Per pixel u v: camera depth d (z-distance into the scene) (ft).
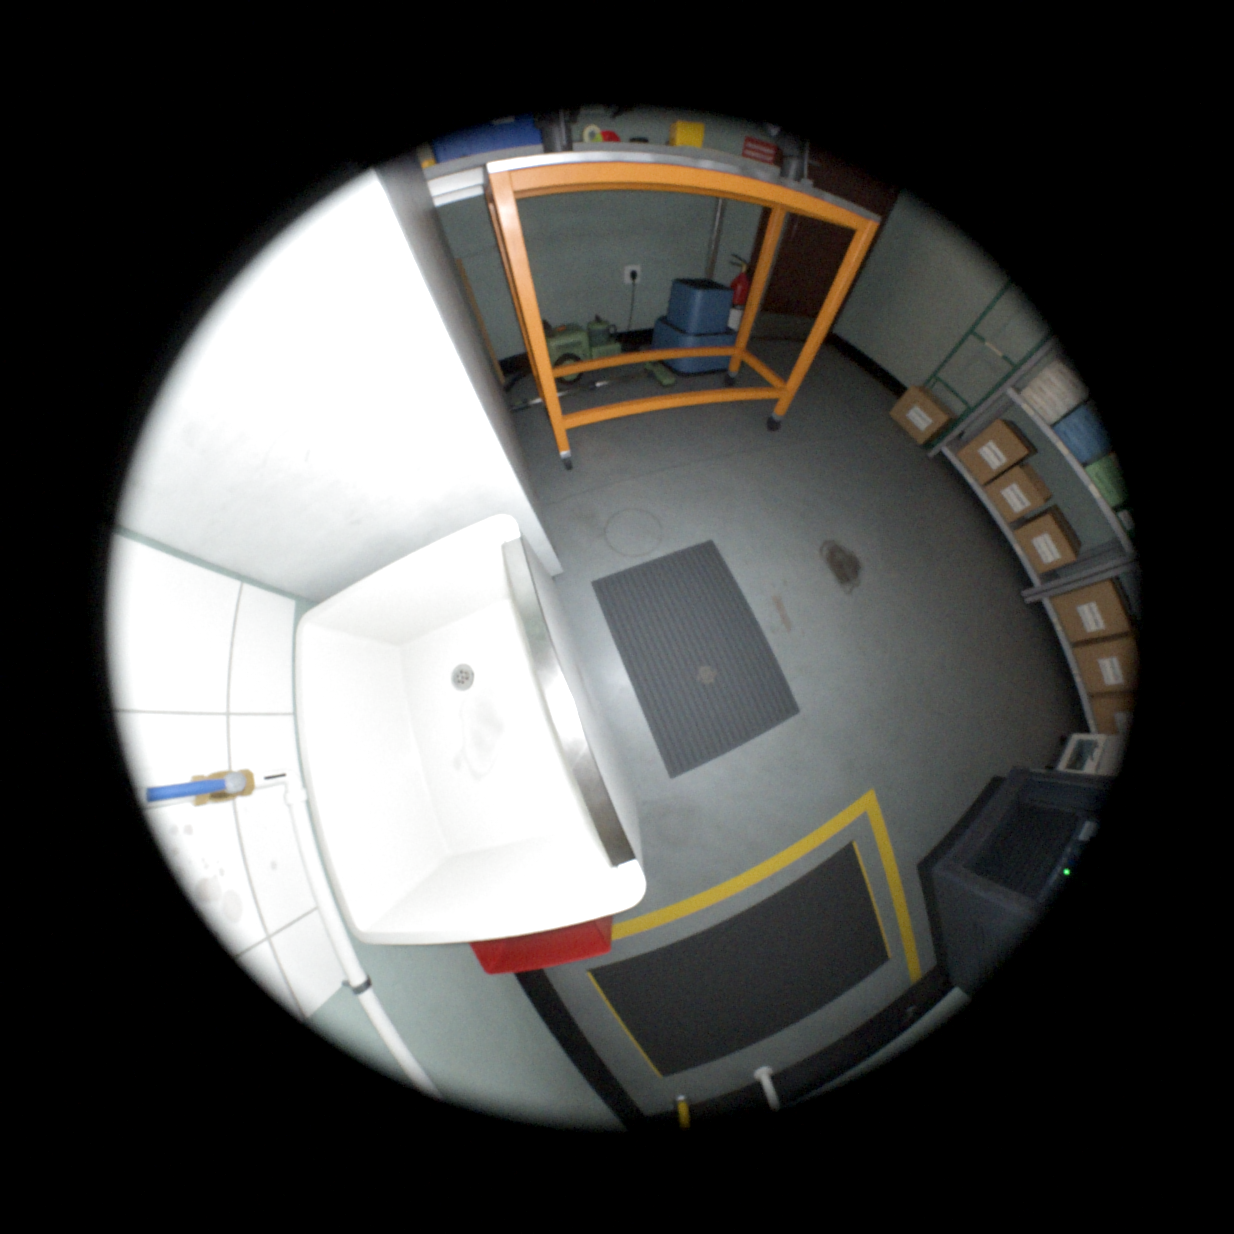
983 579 2.502
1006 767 1.723
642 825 1.872
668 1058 1.047
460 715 1.647
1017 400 1.543
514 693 1.694
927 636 2.276
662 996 1.326
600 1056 1.073
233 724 0.582
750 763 1.998
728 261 2.706
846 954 1.327
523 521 1.515
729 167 0.580
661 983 1.376
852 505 2.798
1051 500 1.976
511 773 1.540
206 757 0.436
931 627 2.306
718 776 1.977
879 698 2.106
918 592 2.439
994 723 1.909
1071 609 1.702
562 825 1.444
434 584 1.337
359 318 0.377
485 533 1.172
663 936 1.551
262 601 0.859
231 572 0.719
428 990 0.688
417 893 0.912
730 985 1.334
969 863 1.238
